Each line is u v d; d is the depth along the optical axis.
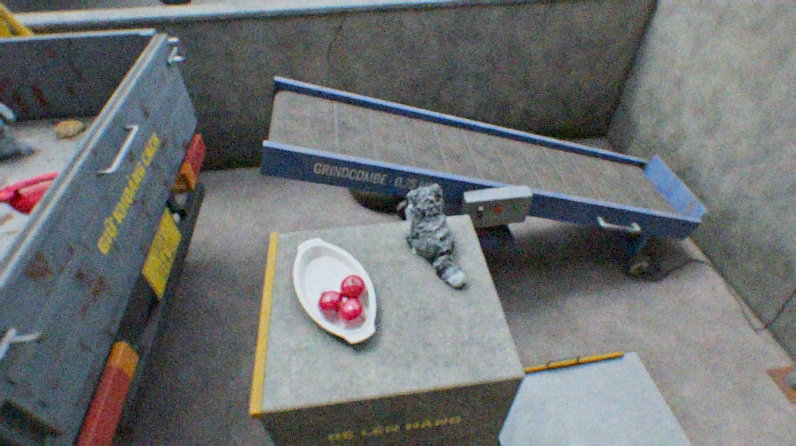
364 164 1.627
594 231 2.551
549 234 2.537
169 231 1.725
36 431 0.989
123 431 1.359
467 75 2.757
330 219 2.646
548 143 2.309
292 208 2.721
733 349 2.000
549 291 2.245
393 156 1.781
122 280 1.316
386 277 1.347
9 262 0.915
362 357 1.155
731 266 2.237
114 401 1.241
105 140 1.286
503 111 2.982
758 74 1.985
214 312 2.173
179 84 1.908
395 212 2.685
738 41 2.069
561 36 2.658
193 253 2.458
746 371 1.923
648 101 2.738
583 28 2.641
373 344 1.182
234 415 1.807
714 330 2.072
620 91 2.994
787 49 1.843
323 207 2.724
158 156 1.626
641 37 2.733
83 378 1.099
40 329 0.967
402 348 1.173
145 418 1.802
